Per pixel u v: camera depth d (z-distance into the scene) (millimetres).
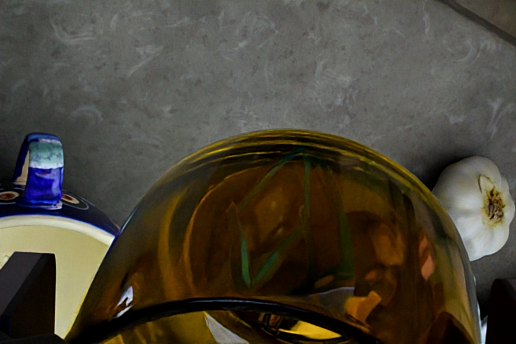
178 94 459
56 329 475
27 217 394
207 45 452
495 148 525
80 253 467
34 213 396
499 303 189
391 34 476
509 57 501
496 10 1527
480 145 522
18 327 163
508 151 529
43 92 440
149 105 458
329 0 459
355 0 462
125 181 473
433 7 476
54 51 433
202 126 471
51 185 397
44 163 394
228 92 466
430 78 494
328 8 460
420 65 489
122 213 480
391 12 471
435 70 492
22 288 170
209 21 447
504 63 502
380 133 501
